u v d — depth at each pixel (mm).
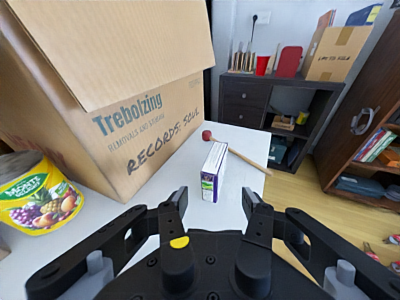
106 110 172
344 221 933
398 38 728
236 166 312
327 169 1068
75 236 201
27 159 183
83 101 118
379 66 811
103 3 129
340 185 1029
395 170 819
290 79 889
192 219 219
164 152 307
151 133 255
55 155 216
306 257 80
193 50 267
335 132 1096
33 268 173
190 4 253
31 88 126
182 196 123
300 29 1011
